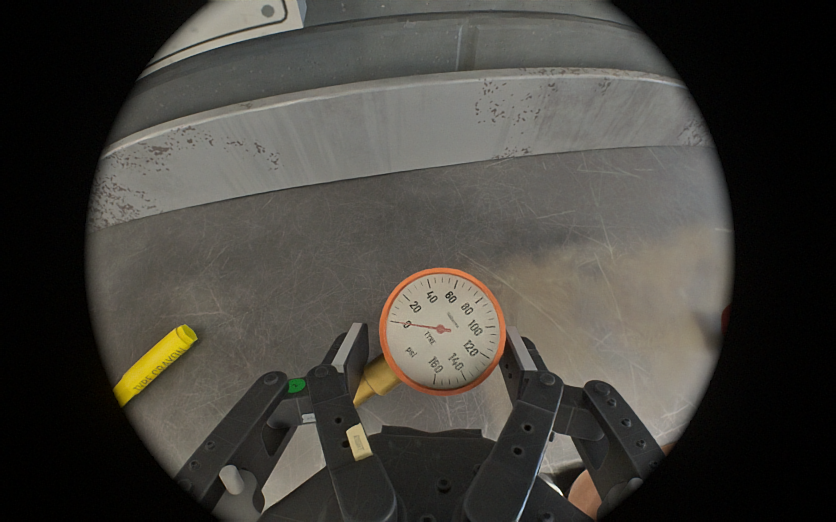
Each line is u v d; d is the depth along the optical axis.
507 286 0.221
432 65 0.227
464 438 0.079
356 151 0.250
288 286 0.225
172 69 0.186
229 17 0.138
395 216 0.256
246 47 0.190
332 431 0.075
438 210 0.259
